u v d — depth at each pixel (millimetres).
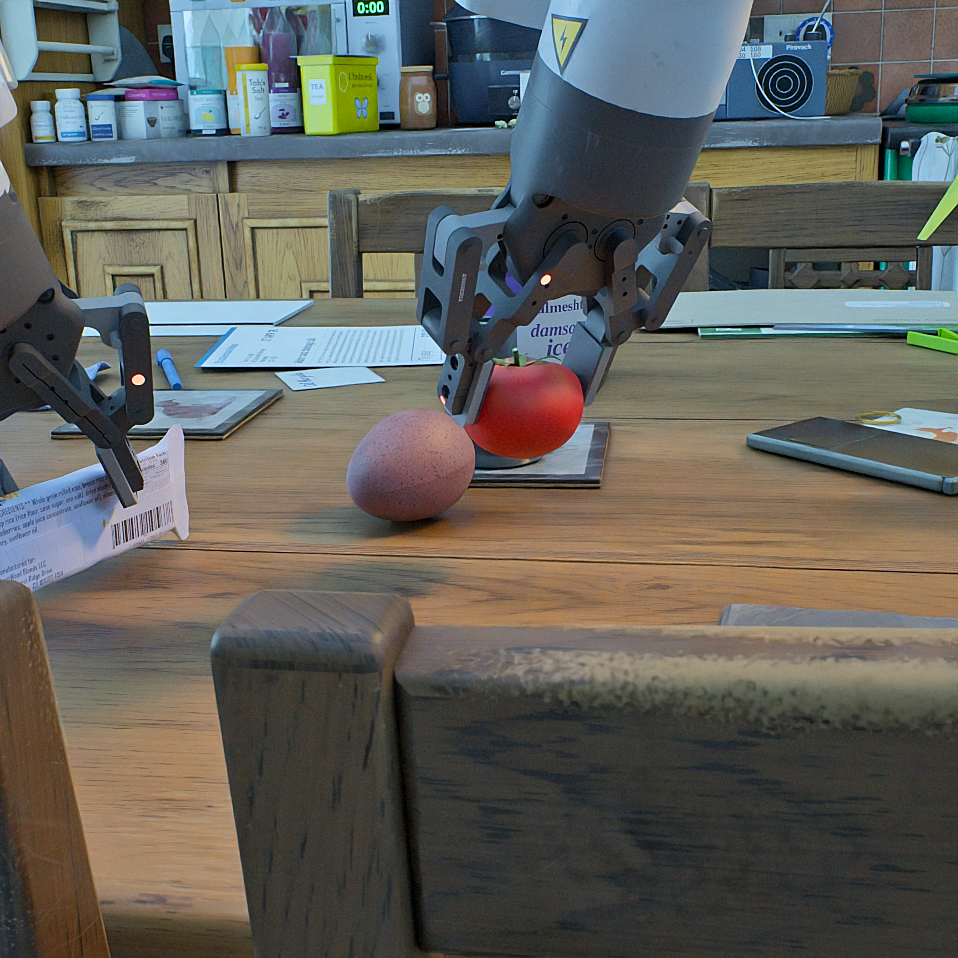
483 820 264
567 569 638
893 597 589
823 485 760
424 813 266
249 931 374
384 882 270
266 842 271
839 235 1500
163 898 383
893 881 252
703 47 483
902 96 2891
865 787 245
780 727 243
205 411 971
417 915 279
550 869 265
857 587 602
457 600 603
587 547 667
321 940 279
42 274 537
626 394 1009
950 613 569
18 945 295
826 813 249
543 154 518
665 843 258
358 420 951
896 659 245
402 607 269
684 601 592
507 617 581
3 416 575
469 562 652
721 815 253
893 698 237
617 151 505
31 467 854
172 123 2836
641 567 637
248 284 2742
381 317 1412
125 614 599
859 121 2423
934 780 242
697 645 256
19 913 292
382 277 2692
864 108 3025
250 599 273
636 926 267
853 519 698
